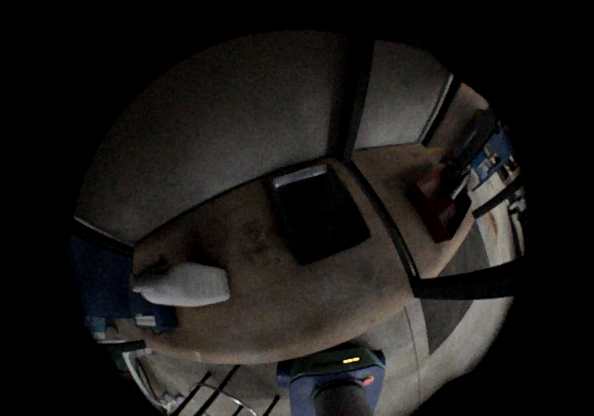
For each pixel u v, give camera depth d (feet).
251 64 0.554
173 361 1.171
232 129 1.059
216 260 1.312
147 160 0.786
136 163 0.710
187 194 1.484
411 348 1.118
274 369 1.322
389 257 1.157
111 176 0.534
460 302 1.134
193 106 0.671
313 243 1.292
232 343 0.940
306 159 1.811
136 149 0.608
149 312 0.798
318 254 1.246
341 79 0.827
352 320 0.972
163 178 1.083
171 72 0.297
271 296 1.137
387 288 1.041
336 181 1.475
